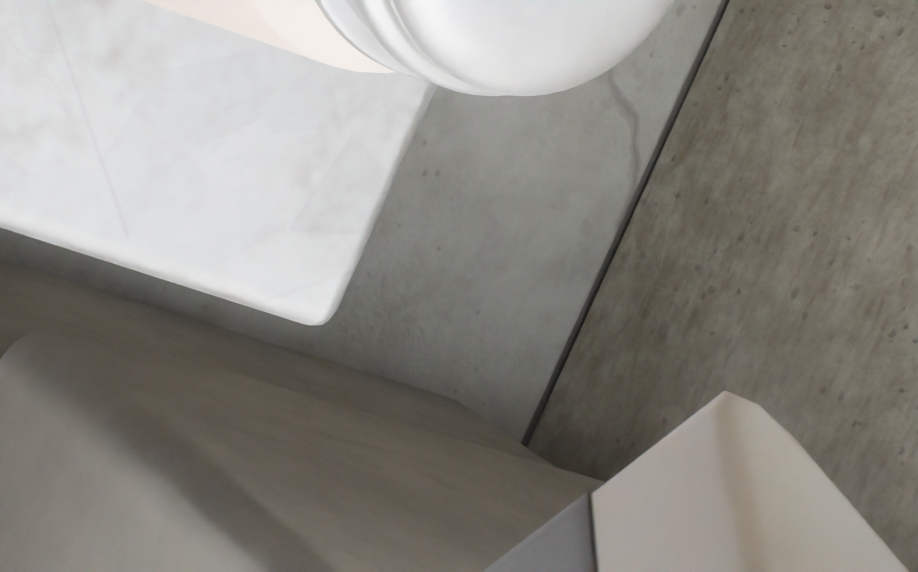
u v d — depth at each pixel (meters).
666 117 1.156
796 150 1.090
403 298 1.096
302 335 1.068
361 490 0.679
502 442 1.066
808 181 1.079
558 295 1.154
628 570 0.057
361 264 1.074
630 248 1.159
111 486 0.647
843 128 1.071
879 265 1.032
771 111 1.110
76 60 0.297
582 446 1.147
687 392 1.102
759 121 1.114
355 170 0.330
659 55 1.138
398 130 0.332
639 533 0.058
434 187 1.083
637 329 1.140
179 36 0.305
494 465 0.821
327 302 0.336
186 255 0.318
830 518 0.062
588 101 1.121
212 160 0.315
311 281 0.332
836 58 1.086
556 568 0.060
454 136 1.079
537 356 1.161
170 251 0.316
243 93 0.314
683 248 1.131
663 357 1.121
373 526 0.640
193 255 0.319
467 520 0.705
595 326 1.164
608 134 1.136
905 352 1.007
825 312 1.049
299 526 0.603
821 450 1.029
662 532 0.057
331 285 0.335
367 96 0.327
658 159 1.161
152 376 0.706
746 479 0.057
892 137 1.046
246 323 1.046
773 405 1.058
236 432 0.681
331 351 1.081
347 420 0.780
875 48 1.069
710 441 0.059
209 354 0.953
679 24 1.138
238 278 0.325
